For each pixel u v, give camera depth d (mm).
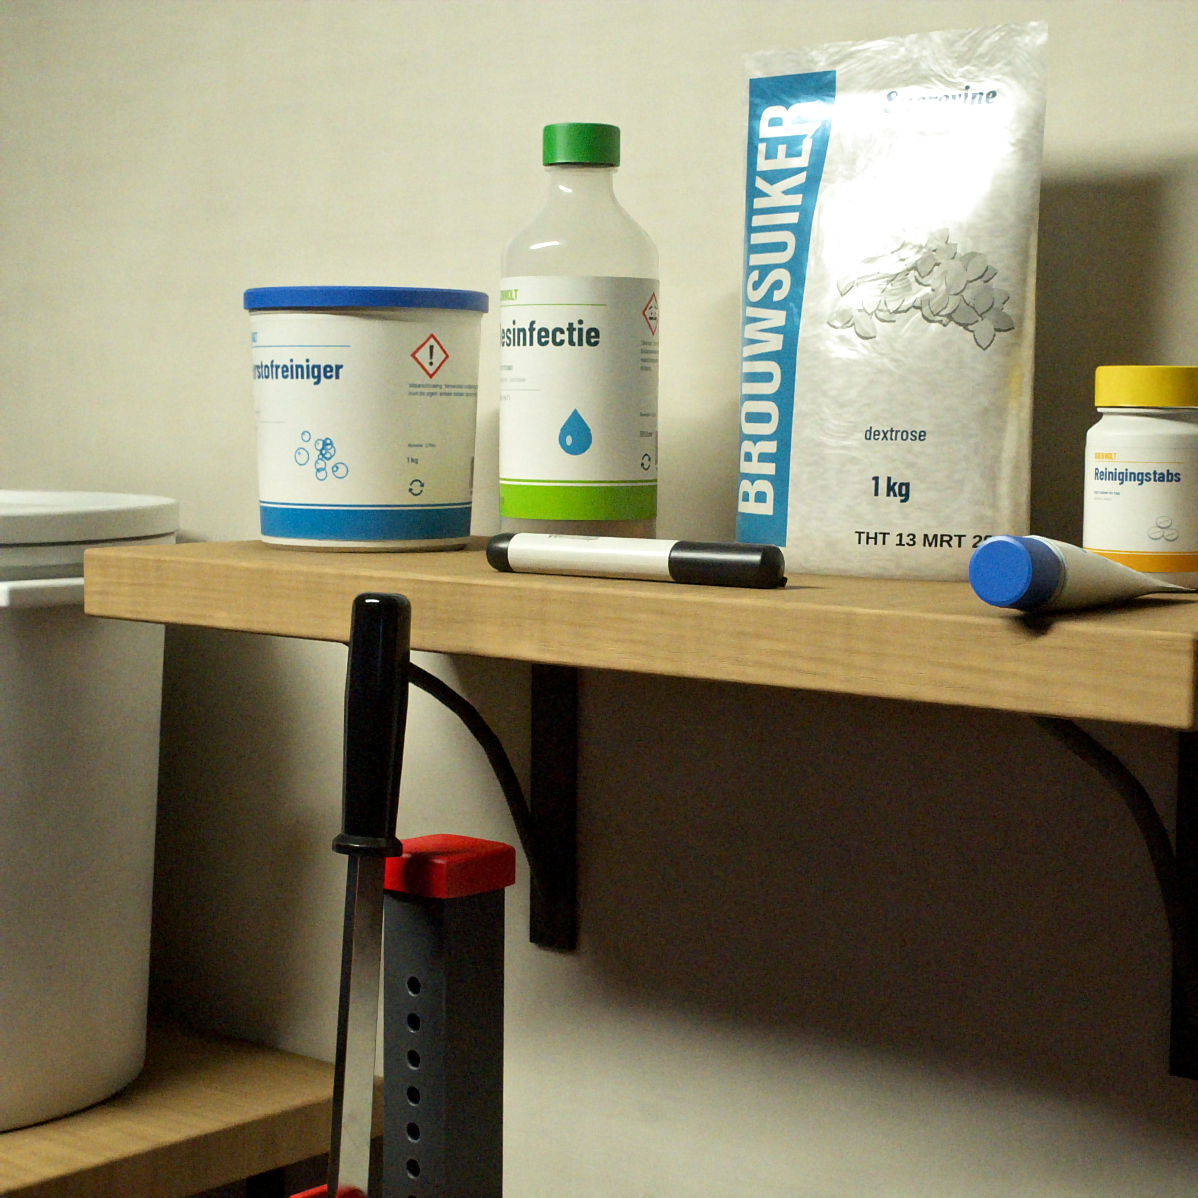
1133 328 992
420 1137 961
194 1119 1227
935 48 965
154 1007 1438
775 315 998
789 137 1011
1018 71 941
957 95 959
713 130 1129
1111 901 1013
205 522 1383
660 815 1172
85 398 1450
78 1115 1232
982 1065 1059
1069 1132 1033
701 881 1158
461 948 953
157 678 1283
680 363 1149
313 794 1335
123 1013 1265
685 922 1166
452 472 1101
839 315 972
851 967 1103
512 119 1211
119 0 1408
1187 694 745
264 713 1359
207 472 1380
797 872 1120
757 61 1023
